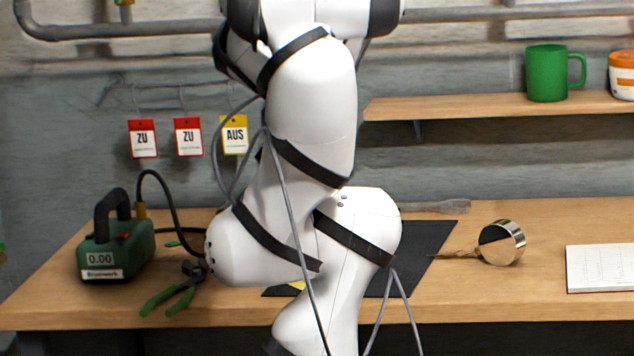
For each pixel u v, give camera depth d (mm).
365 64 2971
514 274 2628
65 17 3002
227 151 2997
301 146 1948
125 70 3028
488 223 2891
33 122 3087
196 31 2876
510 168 3015
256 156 2532
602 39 2904
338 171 1993
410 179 3044
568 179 3009
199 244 2884
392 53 2958
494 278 2616
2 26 3023
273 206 2016
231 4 1906
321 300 2124
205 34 2984
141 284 2700
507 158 3008
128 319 2599
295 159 1956
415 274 2648
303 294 2166
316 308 1937
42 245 3182
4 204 3157
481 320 2530
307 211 2015
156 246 2890
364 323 2554
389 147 3026
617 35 2899
